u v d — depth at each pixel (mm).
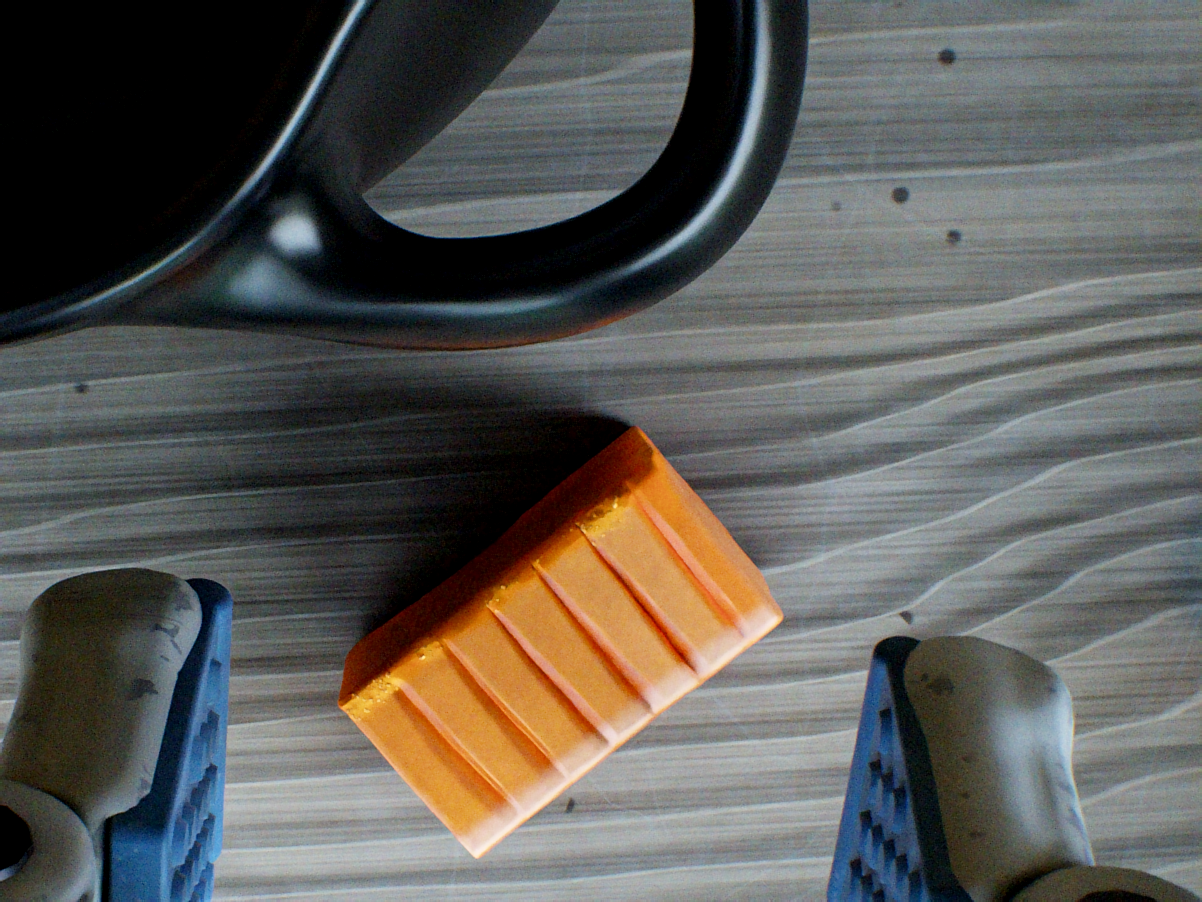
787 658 231
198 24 213
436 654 216
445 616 217
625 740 217
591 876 236
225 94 212
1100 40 220
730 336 226
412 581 231
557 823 235
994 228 223
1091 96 221
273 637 232
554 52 221
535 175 223
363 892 237
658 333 226
